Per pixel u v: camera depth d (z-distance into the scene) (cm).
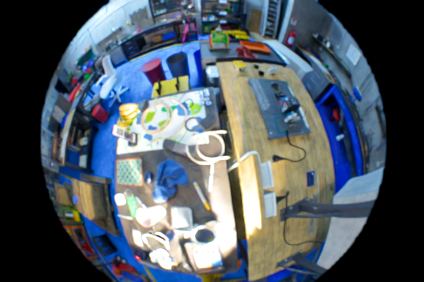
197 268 34.4
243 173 45.0
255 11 165.1
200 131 61.5
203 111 65.4
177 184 51.3
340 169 99.4
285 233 36.8
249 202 38.1
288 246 32.9
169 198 50.6
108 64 107.8
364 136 53.1
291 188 45.0
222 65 71.3
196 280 71.3
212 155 57.5
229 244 41.8
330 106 146.6
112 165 133.3
